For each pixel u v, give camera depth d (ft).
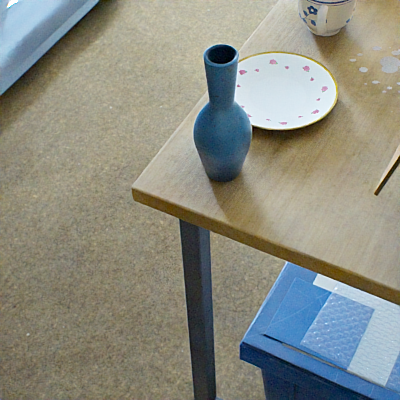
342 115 3.068
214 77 2.513
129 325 5.387
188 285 3.379
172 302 5.500
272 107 3.088
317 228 2.696
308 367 3.974
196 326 3.599
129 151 6.508
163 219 6.007
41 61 7.337
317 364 3.983
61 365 5.199
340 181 2.837
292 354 4.026
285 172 2.876
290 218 2.730
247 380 5.080
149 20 7.705
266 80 3.197
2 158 6.504
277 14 3.520
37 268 5.738
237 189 2.829
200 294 3.381
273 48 3.360
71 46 7.472
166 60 7.283
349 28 3.434
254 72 3.215
